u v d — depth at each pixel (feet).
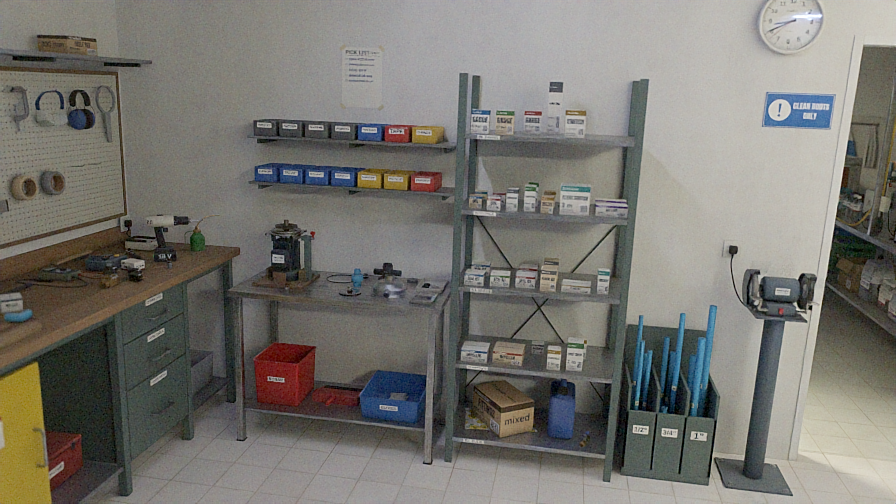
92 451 10.207
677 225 11.371
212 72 12.209
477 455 11.644
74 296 9.547
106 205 12.319
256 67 12.052
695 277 11.495
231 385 13.160
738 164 11.012
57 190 10.889
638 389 11.044
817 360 16.532
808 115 10.677
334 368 13.000
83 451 10.235
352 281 11.973
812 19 10.343
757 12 10.513
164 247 11.532
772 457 11.901
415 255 12.261
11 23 10.062
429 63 11.523
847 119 10.589
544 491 10.663
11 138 10.124
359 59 11.700
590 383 12.142
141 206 12.996
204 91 12.308
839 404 14.145
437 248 12.164
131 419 10.059
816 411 13.785
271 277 11.849
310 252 11.694
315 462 11.244
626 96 11.092
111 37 12.230
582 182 11.493
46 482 8.474
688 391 10.764
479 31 11.277
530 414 11.467
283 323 12.990
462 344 11.841
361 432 12.275
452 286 10.745
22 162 10.360
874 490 11.030
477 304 12.251
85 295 9.609
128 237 13.007
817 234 11.024
